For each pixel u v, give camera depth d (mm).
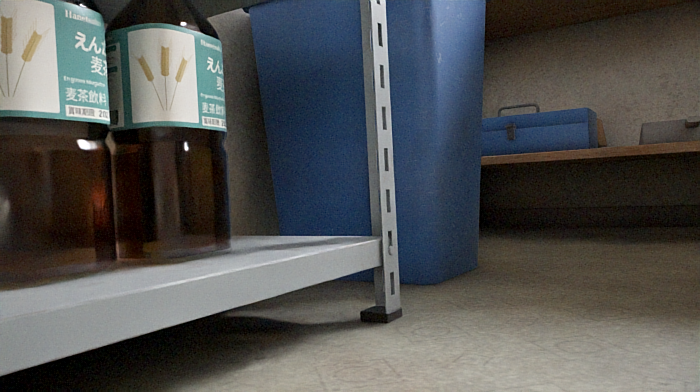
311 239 709
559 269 992
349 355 549
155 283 413
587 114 1325
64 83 445
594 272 944
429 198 891
